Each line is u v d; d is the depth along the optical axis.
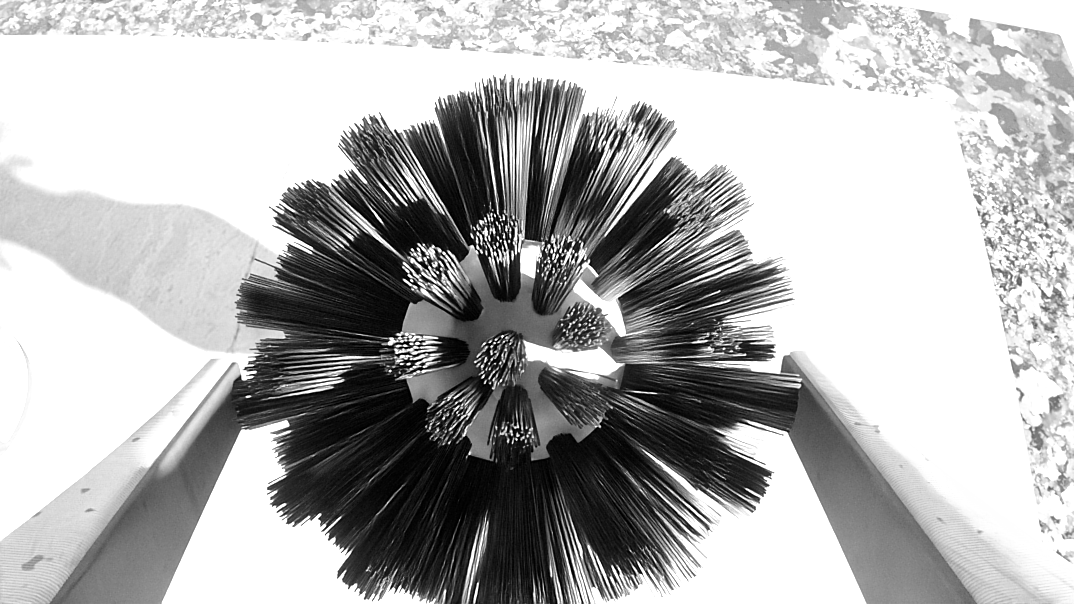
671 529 0.107
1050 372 0.326
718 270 0.122
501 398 0.103
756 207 0.354
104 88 0.368
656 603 0.275
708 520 0.117
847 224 0.353
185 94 0.368
